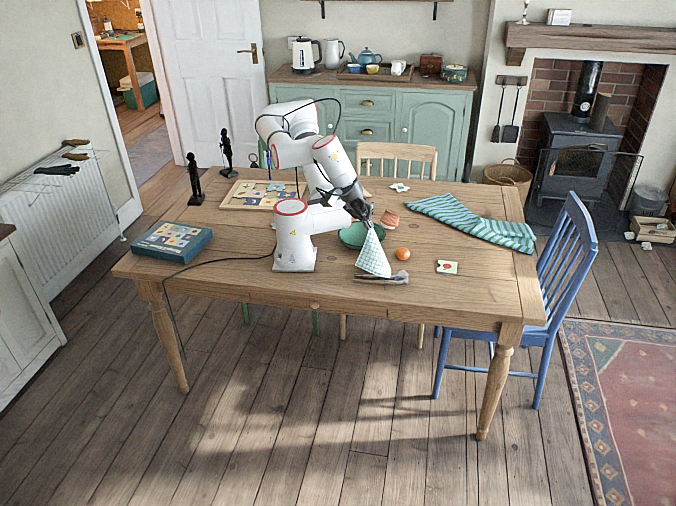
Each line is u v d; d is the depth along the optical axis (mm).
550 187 3333
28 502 1735
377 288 1576
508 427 1978
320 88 3245
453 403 2086
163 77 3756
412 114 3231
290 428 1998
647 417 1985
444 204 2019
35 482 1801
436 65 3240
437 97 3124
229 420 2035
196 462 1874
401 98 3175
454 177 3426
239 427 2006
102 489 1780
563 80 3312
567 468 1817
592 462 1827
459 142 3270
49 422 2030
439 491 1759
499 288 1563
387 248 1766
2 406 2057
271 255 1744
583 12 2766
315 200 1603
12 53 2300
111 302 2691
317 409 2075
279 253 1651
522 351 2327
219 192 2161
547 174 3042
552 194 3092
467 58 3369
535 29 2740
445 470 1828
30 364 2200
